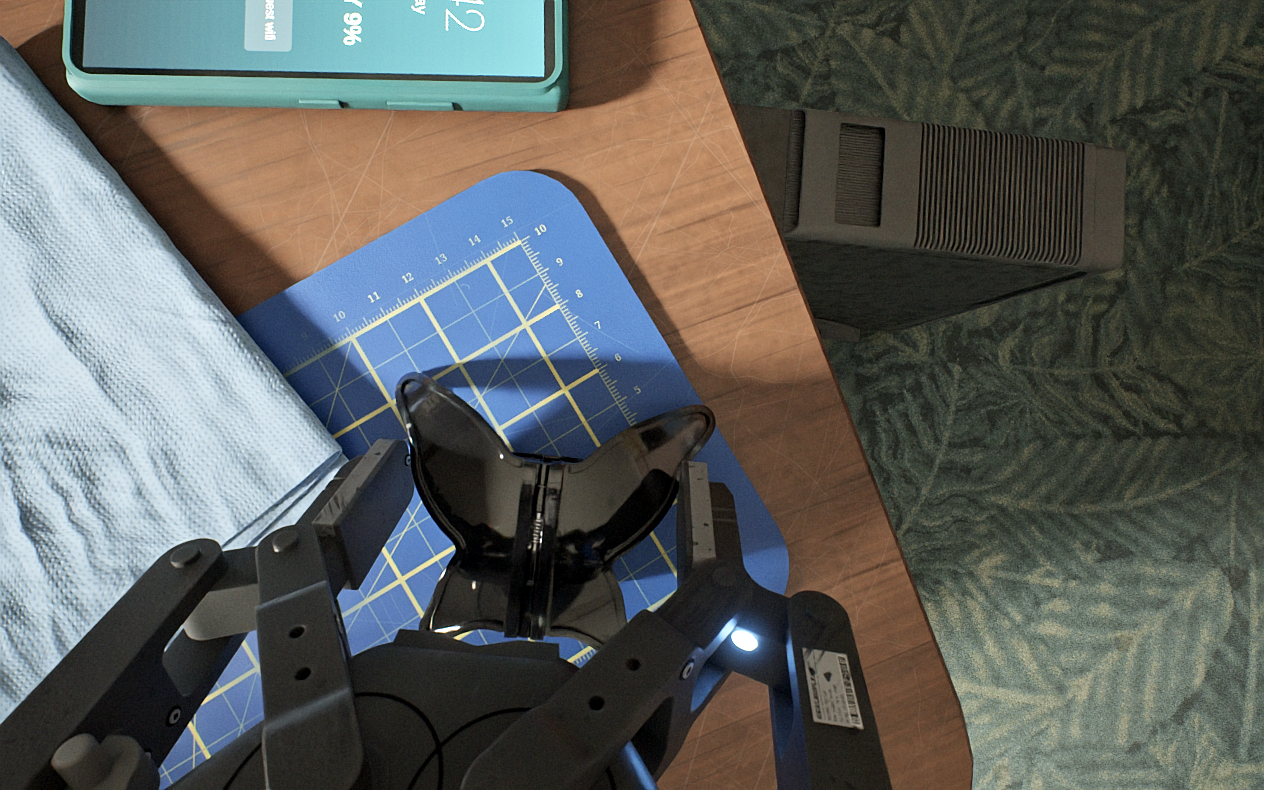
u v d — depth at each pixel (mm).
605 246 190
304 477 173
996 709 1094
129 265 175
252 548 127
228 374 173
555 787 76
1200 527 1143
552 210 190
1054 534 1124
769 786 184
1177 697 1116
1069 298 1160
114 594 170
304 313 183
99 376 174
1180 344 1167
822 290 851
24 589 169
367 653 102
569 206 191
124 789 87
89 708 90
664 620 107
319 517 131
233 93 178
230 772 84
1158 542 1135
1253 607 1138
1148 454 1147
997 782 1084
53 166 176
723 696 185
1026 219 642
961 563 1109
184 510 173
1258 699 1125
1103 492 1136
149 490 173
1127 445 1145
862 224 643
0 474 170
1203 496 1147
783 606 118
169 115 188
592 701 90
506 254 188
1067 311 1157
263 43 176
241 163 188
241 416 174
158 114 187
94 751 86
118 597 170
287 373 181
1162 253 1178
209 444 174
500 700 95
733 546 132
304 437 171
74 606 169
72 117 186
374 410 182
